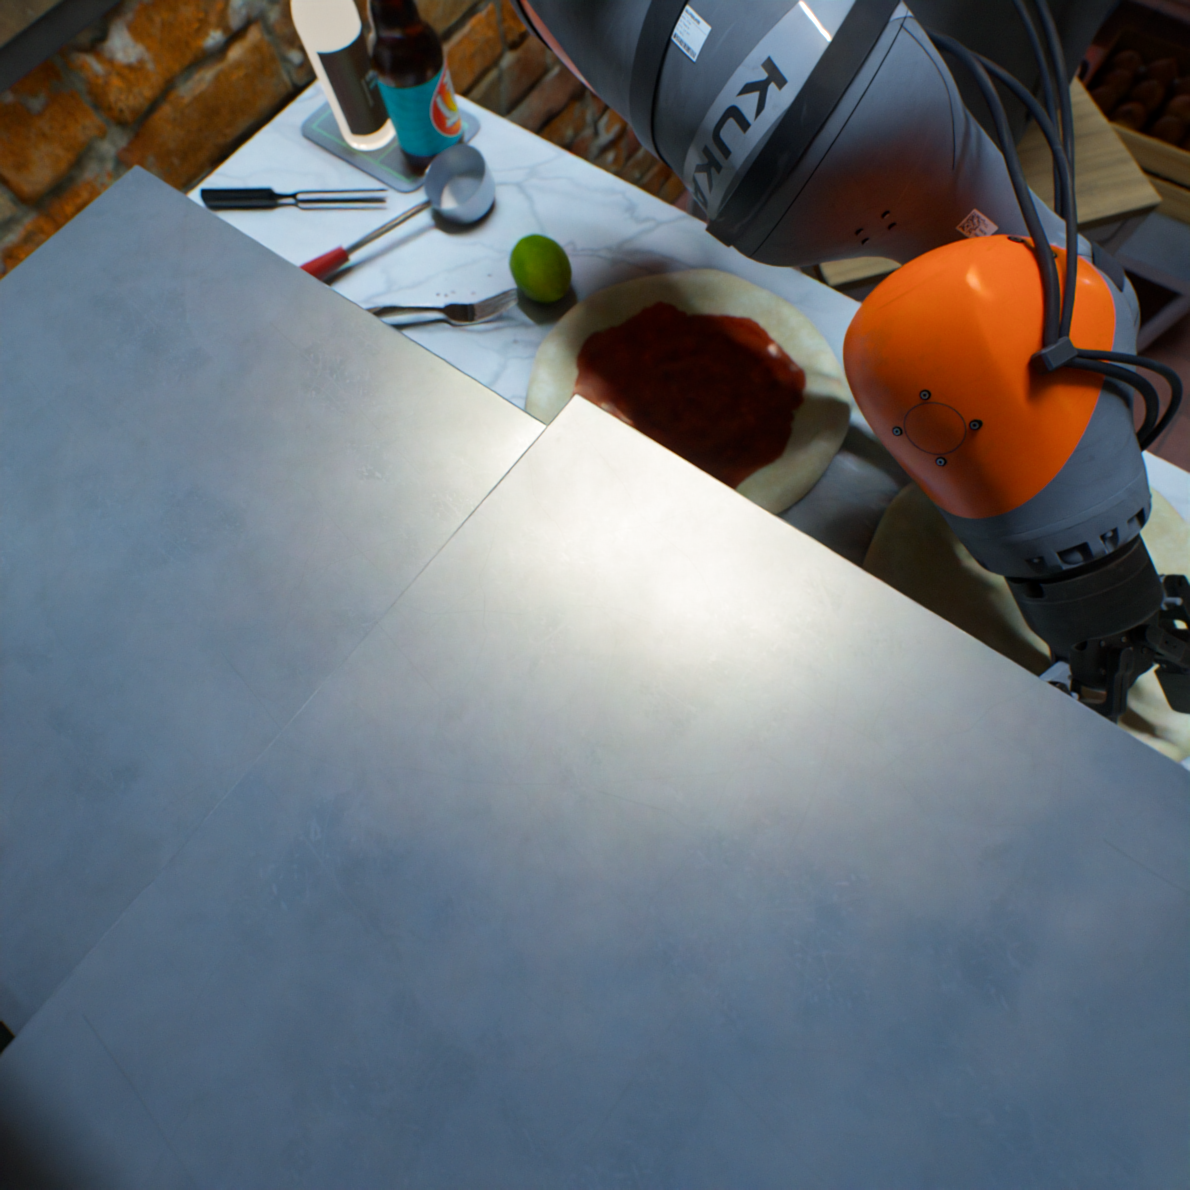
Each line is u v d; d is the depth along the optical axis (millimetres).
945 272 327
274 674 320
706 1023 224
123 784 309
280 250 688
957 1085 215
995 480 361
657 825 243
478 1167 216
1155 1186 204
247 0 727
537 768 252
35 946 290
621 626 266
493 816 247
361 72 645
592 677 261
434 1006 230
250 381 371
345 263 661
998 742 245
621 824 244
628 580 272
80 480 358
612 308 630
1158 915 226
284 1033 230
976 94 627
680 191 1816
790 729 251
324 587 332
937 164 356
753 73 327
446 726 258
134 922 244
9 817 307
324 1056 227
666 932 233
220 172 725
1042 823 236
